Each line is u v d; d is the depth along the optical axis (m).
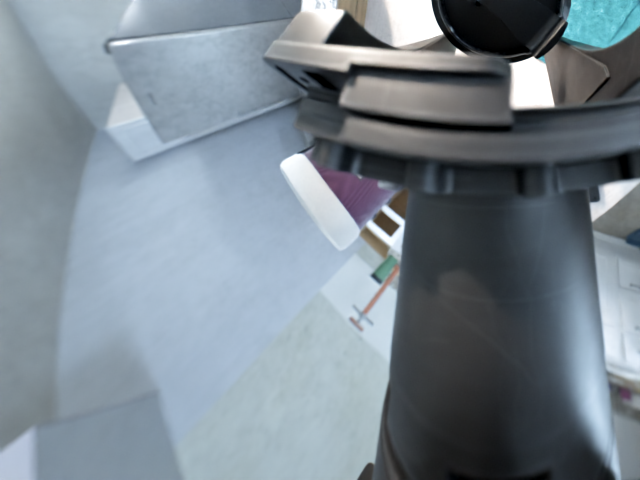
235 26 0.806
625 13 0.262
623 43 0.055
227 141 0.962
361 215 0.174
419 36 0.395
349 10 0.407
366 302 0.600
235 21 0.836
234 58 0.813
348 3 0.398
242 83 0.886
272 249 0.591
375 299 0.533
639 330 0.455
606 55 0.065
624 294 0.673
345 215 0.156
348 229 0.148
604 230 1.179
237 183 0.776
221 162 0.802
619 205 1.126
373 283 0.727
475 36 0.118
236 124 1.140
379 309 0.591
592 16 0.279
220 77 0.729
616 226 1.139
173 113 0.462
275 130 1.395
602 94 0.067
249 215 0.667
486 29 0.117
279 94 1.209
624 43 0.055
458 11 0.116
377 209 0.202
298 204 0.963
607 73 0.063
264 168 1.021
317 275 0.611
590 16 0.280
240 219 0.609
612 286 0.733
